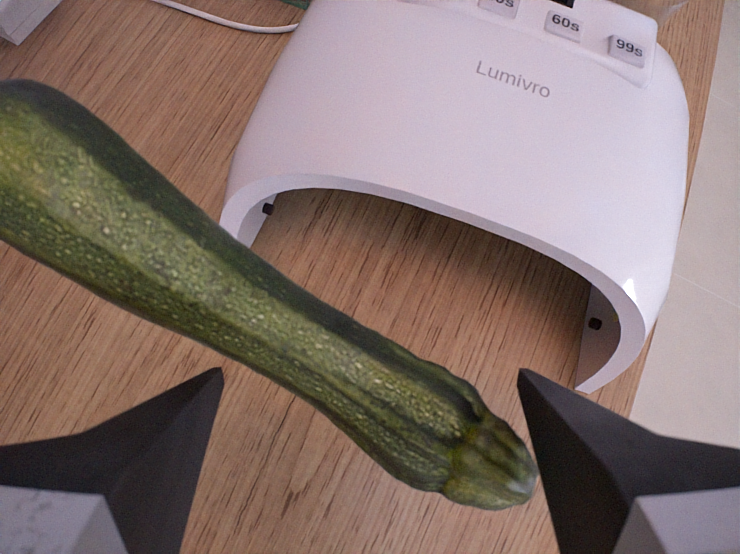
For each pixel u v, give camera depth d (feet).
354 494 0.749
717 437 3.281
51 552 0.195
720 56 4.234
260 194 0.628
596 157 0.552
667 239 0.593
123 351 0.781
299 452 0.760
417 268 0.853
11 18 0.871
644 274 0.569
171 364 0.781
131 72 0.919
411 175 0.536
